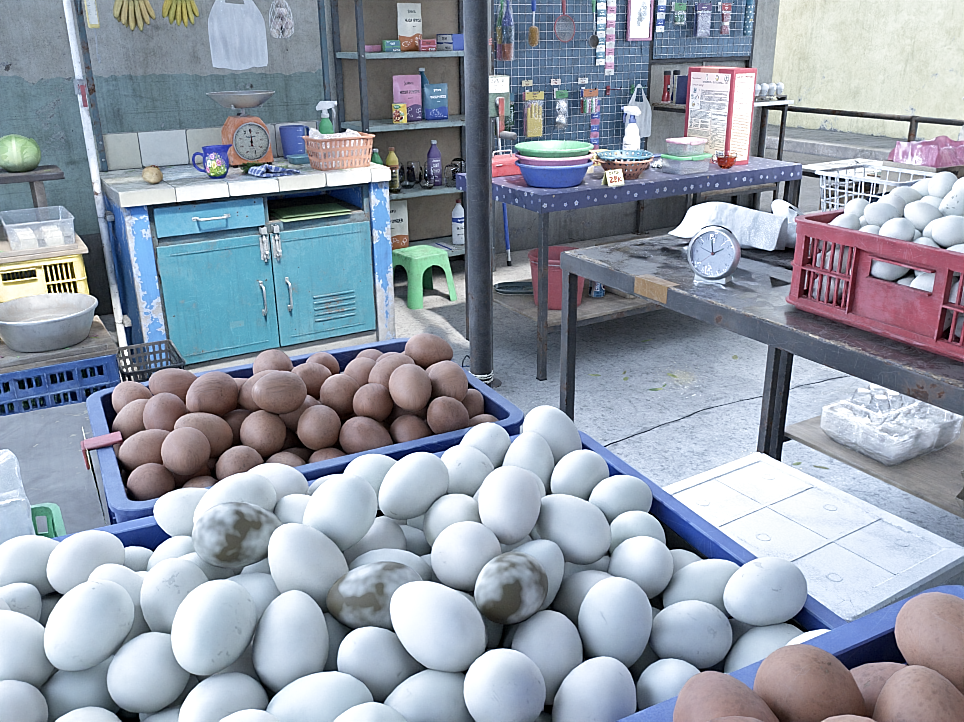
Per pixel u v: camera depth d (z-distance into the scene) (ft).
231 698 1.556
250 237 11.539
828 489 6.641
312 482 2.503
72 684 1.725
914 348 4.157
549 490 2.474
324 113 13.131
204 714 1.517
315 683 1.569
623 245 6.201
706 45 19.342
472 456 2.374
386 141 16.239
